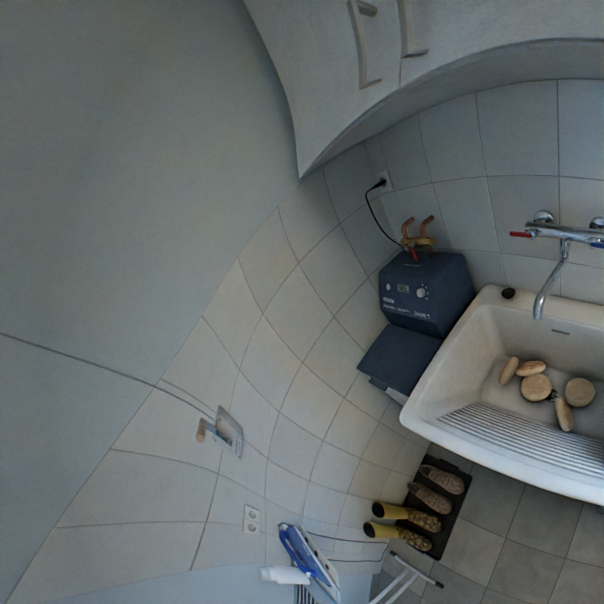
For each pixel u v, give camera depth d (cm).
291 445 42.0
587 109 31.6
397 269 68.8
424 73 8.8
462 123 37.9
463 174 50.8
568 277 71.2
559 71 19.7
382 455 93.0
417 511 102.2
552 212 55.1
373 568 73.4
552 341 81.4
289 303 39.2
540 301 46.9
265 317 29.5
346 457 70.5
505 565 94.6
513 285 81.1
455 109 34.1
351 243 57.4
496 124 37.8
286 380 41.7
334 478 62.4
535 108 33.4
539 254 67.3
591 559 96.5
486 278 82.2
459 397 76.3
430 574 86.2
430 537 100.0
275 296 32.3
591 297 74.7
